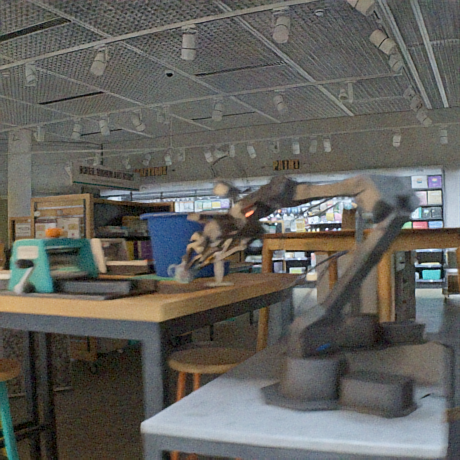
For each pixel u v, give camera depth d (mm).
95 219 4816
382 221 865
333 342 1046
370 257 908
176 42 7049
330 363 984
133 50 7233
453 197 10653
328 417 908
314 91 9627
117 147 13995
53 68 7818
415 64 7999
